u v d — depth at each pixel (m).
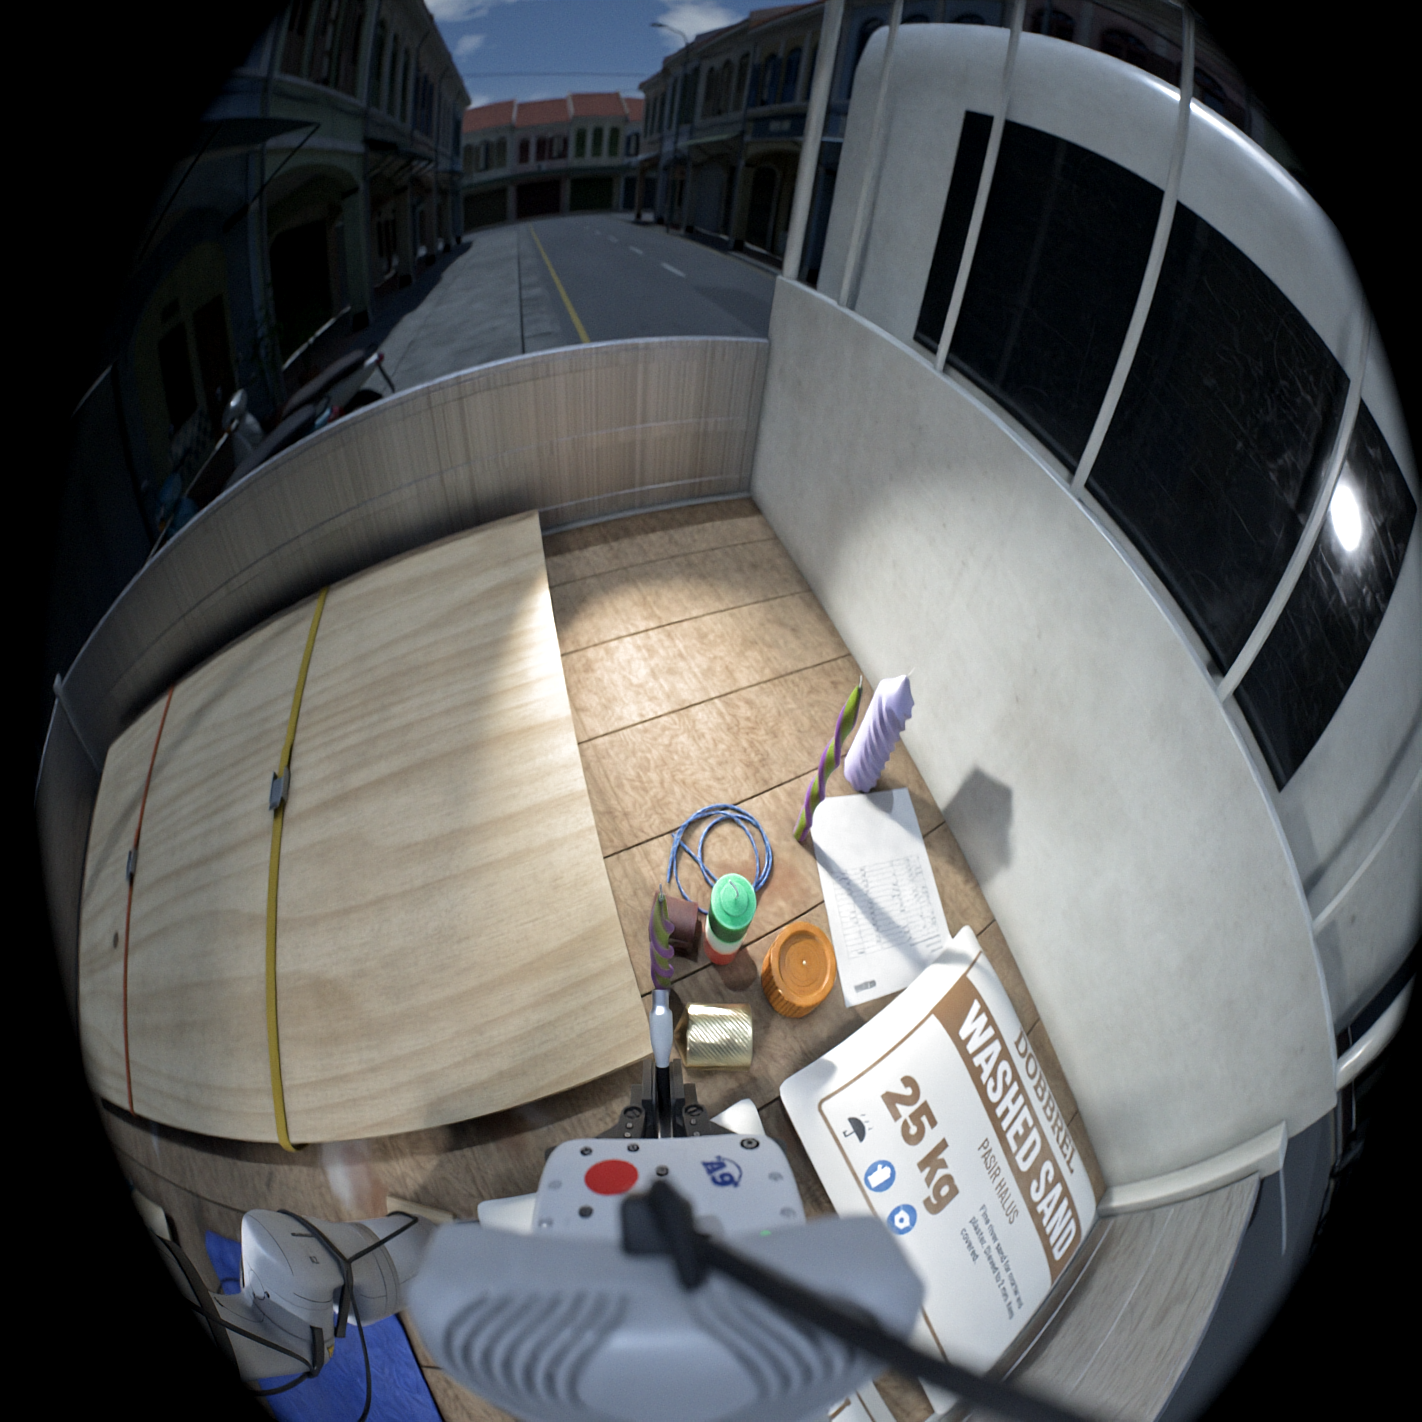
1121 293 0.332
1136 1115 0.383
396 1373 0.157
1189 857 0.339
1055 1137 0.395
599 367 0.843
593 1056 0.439
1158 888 0.386
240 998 0.297
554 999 0.462
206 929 0.307
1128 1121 0.396
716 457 1.131
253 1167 0.210
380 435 0.664
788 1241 0.053
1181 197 0.169
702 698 0.834
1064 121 0.269
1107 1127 0.435
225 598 0.555
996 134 0.329
